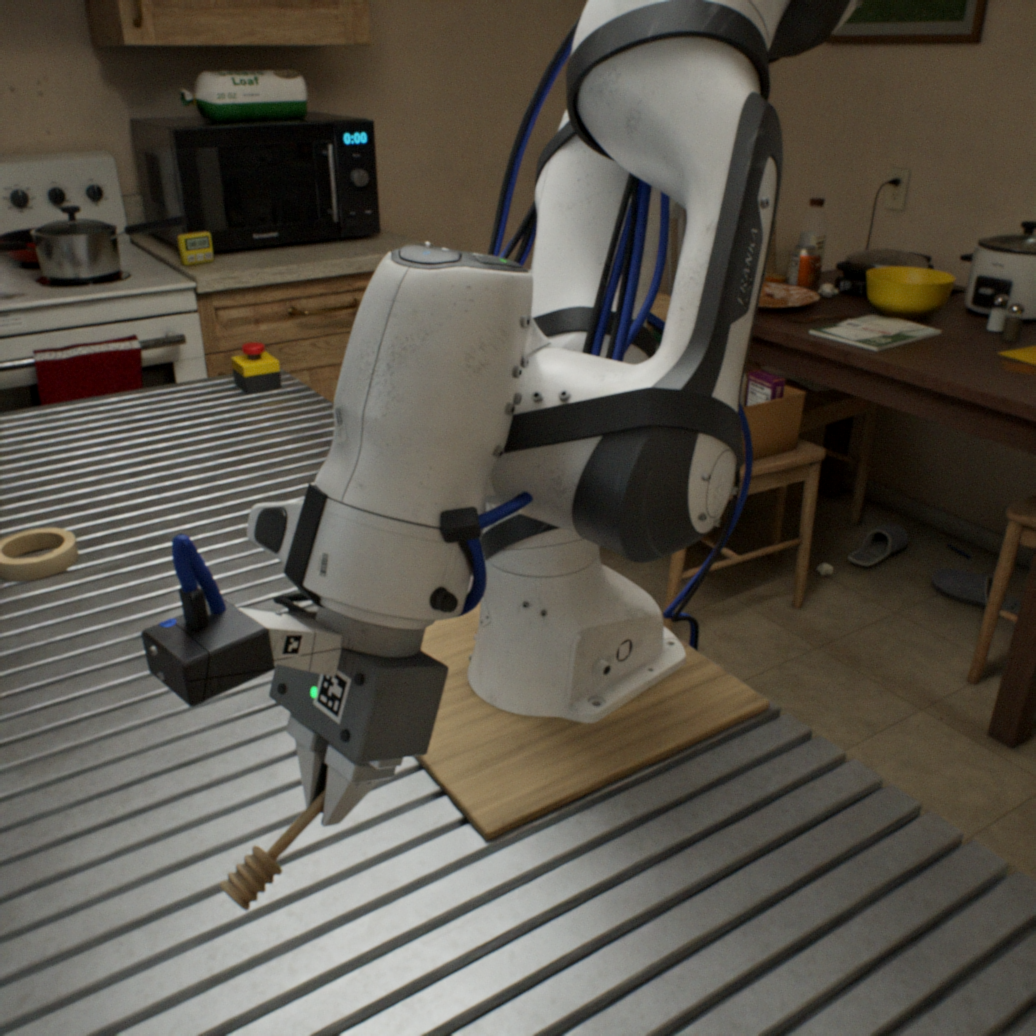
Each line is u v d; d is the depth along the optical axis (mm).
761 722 936
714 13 526
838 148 3063
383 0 2786
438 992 663
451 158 3077
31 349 2017
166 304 2144
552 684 906
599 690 939
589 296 740
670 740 886
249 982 670
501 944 709
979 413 2011
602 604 916
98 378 2035
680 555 2351
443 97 2989
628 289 623
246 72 2384
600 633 914
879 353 2186
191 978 673
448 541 462
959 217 2782
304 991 673
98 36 2357
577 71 555
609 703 921
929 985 667
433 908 727
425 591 467
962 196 2760
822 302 2617
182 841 789
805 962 684
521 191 3258
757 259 520
